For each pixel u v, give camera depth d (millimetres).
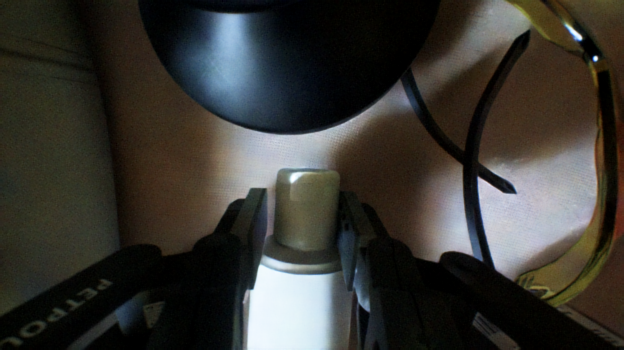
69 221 107
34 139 100
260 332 96
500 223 131
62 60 105
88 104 114
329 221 100
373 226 90
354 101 102
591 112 125
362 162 130
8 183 94
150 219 134
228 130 129
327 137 129
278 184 102
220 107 107
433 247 133
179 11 93
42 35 100
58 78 105
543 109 126
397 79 103
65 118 107
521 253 133
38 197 101
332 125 111
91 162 114
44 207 102
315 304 90
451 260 67
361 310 73
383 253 68
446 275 64
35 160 100
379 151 129
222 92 103
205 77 101
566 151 127
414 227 132
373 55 94
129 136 130
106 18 125
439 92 126
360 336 66
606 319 136
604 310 135
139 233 135
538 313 52
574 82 124
